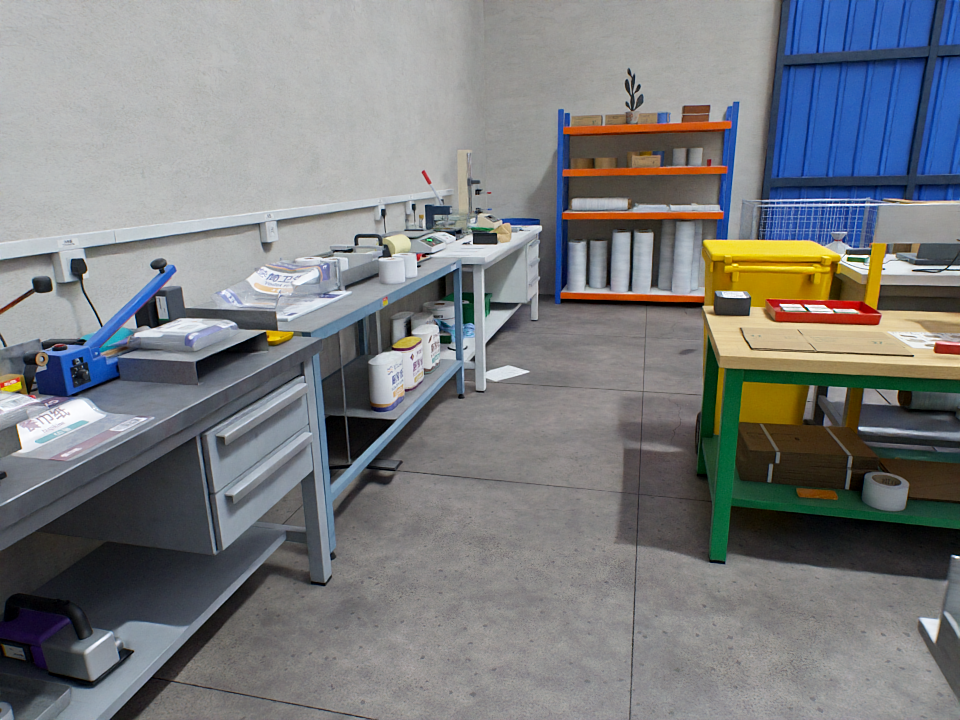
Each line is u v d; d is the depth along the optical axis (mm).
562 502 2597
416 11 4537
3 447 1031
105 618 1697
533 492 2681
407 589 2080
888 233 2453
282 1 2932
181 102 2341
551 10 6092
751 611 1951
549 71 6239
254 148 2779
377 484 2775
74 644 1471
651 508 2541
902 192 5761
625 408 3587
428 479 2810
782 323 2343
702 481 2749
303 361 1894
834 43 5583
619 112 6189
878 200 5805
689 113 5696
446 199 5415
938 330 2206
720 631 1870
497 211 6722
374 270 2949
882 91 5595
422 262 3457
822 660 1758
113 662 1507
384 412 2933
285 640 1867
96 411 1370
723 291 2546
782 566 2165
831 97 5694
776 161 5929
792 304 2549
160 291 1909
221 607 2014
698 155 5939
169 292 1917
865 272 2571
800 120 5796
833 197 5898
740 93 5906
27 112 1776
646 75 6048
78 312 1962
